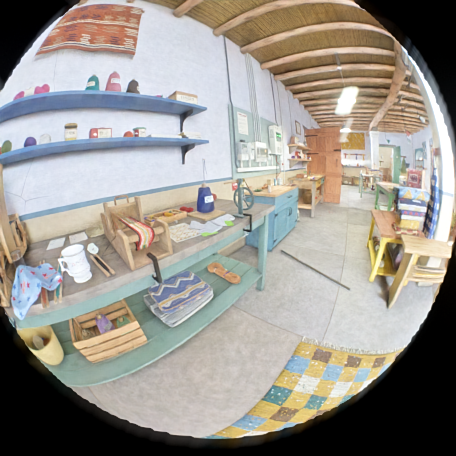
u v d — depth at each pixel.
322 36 1.244
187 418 0.282
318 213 3.299
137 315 0.865
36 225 0.616
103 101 0.767
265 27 1.335
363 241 1.824
